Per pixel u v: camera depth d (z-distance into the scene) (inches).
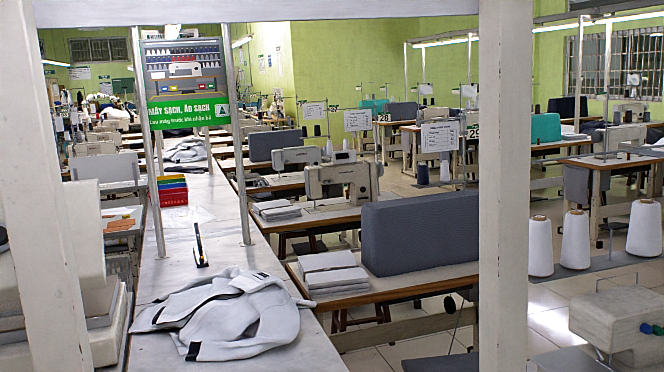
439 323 115.33
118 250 192.50
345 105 452.37
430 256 98.85
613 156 192.76
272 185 181.37
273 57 503.32
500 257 23.02
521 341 24.21
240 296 80.68
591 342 55.48
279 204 146.38
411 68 463.88
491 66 21.83
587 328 55.79
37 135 16.89
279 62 479.88
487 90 22.30
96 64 830.51
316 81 441.20
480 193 23.74
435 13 21.76
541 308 145.58
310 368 68.11
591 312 55.15
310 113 196.66
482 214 23.79
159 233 112.28
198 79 111.20
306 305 86.23
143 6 18.54
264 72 556.07
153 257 114.63
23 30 16.26
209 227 135.04
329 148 150.08
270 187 179.53
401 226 96.66
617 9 234.23
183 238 126.81
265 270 103.10
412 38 427.52
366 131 440.01
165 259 112.89
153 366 70.83
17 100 16.55
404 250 97.15
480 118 23.04
